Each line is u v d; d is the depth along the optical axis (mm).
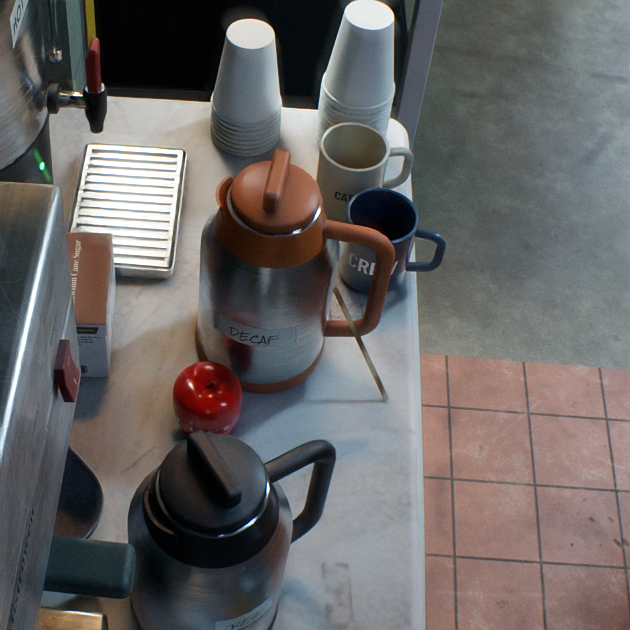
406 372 1211
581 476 1941
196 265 1315
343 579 1068
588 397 2042
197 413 1115
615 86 2567
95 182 1378
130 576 652
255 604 928
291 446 1162
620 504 1902
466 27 2713
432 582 1835
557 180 2384
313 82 2255
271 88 1353
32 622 585
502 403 2044
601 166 2406
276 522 897
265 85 1343
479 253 2266
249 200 1044
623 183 2373
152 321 1268
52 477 617
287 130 1447
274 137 1414
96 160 1423
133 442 1173
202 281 1138
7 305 526
